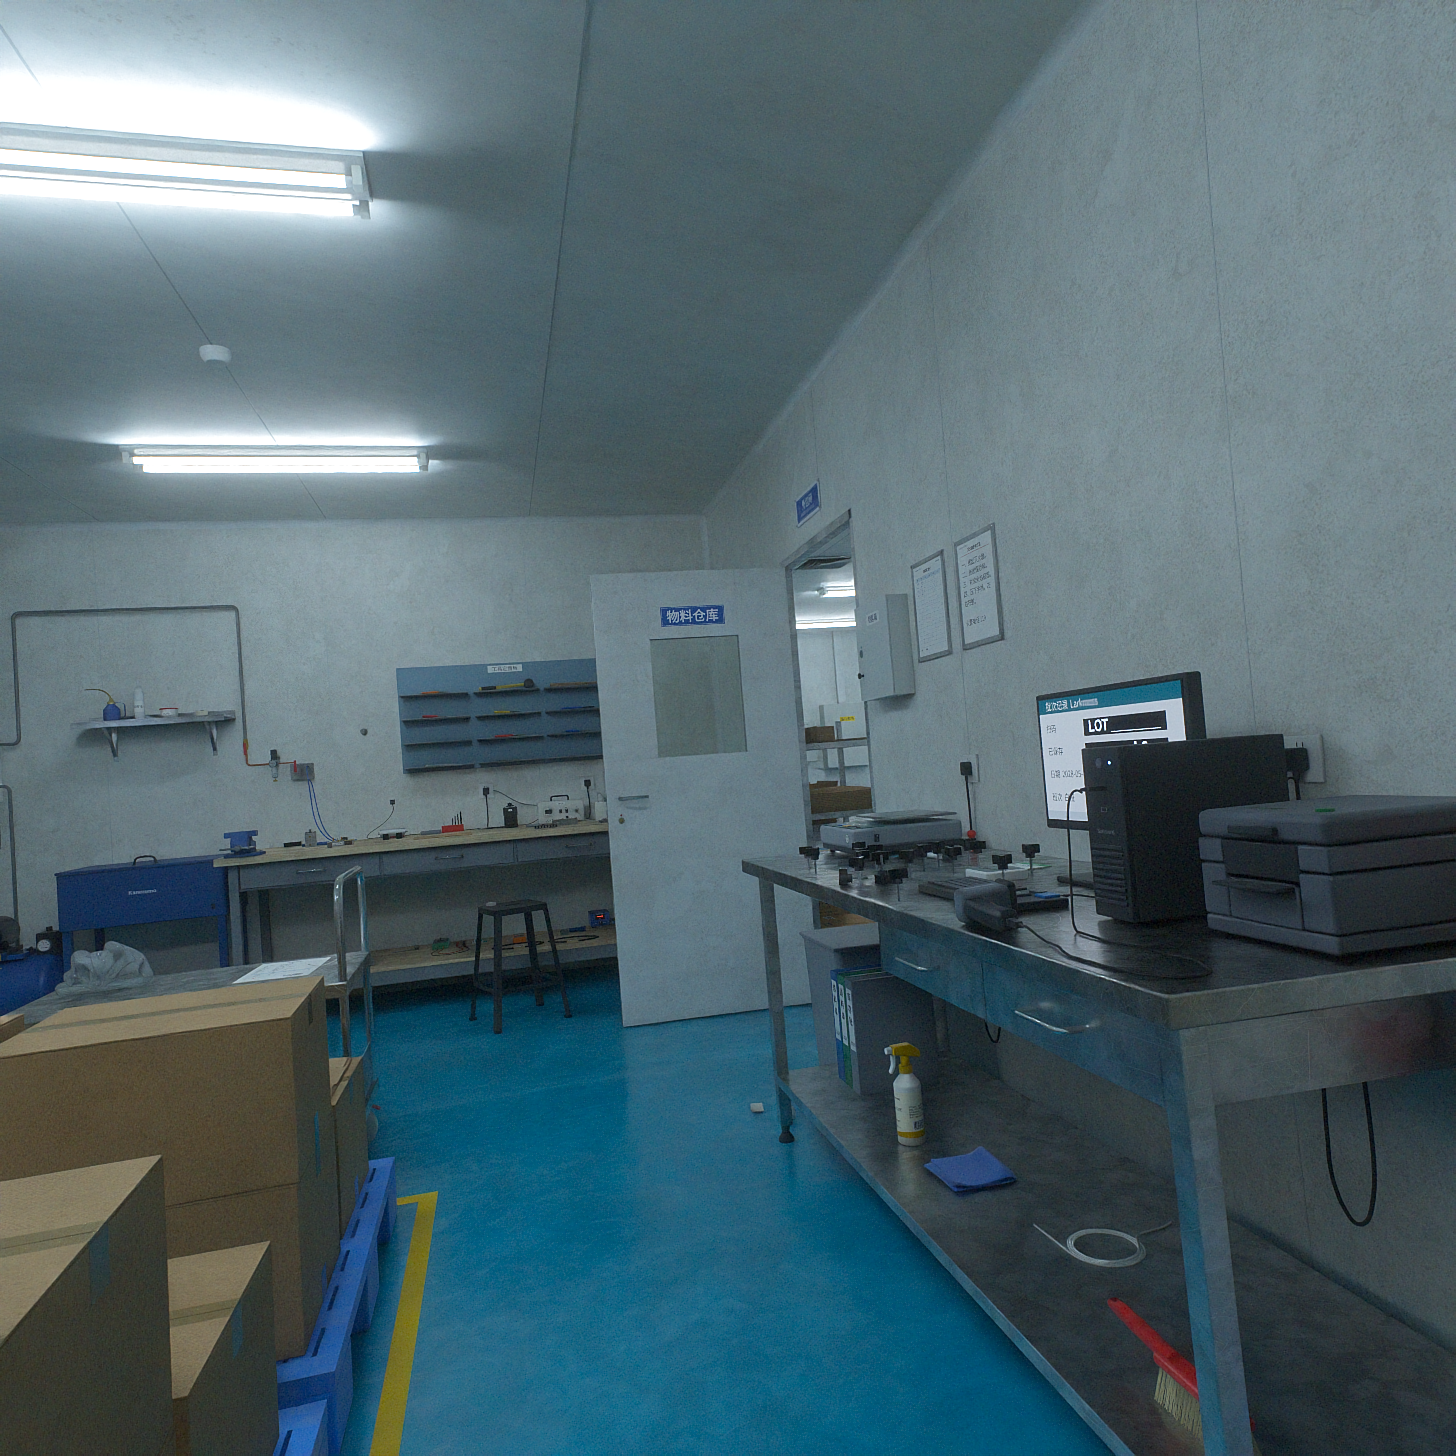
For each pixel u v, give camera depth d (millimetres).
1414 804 1282
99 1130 1750
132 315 3234
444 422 4350
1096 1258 1823
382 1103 3671
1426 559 1525
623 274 3184
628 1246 2419
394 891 5744
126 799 5463
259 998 2019
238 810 5582
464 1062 4115
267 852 5118
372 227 2823
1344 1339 1549
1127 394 2174
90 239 2799
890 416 3397
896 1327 2000
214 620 5602
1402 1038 1279
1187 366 1991
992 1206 2050
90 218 2702
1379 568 1602
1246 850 1363
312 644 5709
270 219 2754
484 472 5086
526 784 5937
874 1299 2105
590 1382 1901
